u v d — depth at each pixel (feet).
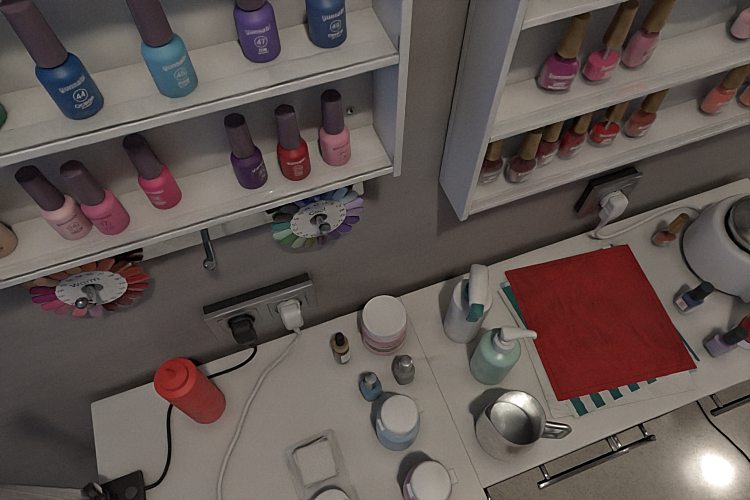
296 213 1.921
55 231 1.542
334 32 1.253
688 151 2.906
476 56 1.571
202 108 1.205
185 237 1.909
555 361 2.840
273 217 1.997
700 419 5.147
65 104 1.137
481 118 1.666
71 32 1.157
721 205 2.953
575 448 2.643
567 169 2.182
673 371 2.814
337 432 2.678
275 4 1.269
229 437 2.668
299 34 1.316
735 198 2.973
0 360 2.209
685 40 1.924
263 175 1.588
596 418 2.712
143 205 1.585
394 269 2.830
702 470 4.929
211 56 1.278
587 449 5.012
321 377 2.813
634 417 2.715
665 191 3.278
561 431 2.483
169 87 1.181
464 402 2.750
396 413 2.352
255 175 1.558
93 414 2.725
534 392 2.775
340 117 1.503
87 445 3.380
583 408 2.724
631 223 3.275
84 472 3.804
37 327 2.105
